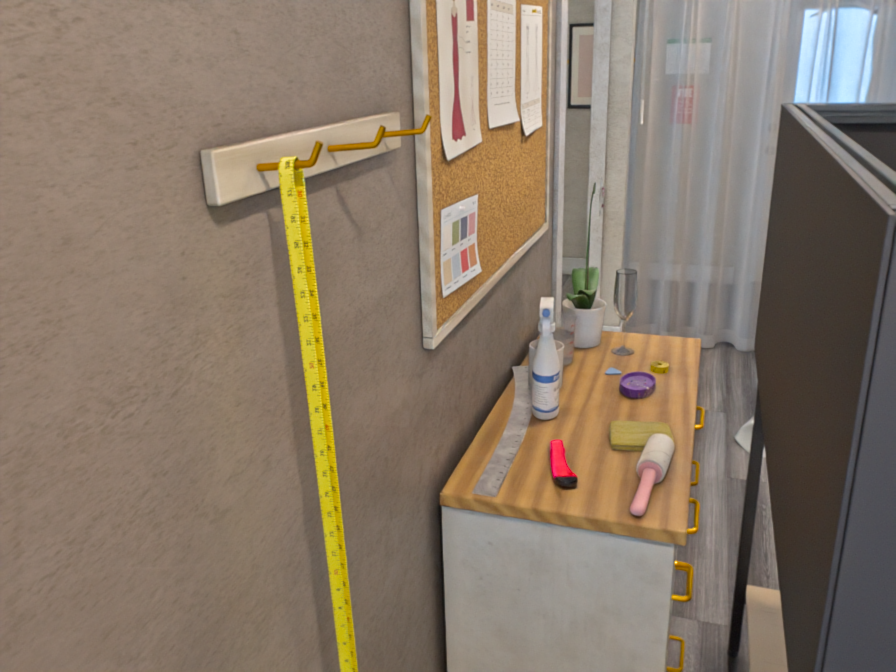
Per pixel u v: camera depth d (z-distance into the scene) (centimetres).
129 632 65.0
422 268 123.9
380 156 106.1
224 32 70.7
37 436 54.2
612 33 388.3
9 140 50.1
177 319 67.7
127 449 63.0
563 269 585.8
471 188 142.9
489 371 171.6
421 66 113.4
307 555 95.0
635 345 203.6
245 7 73.5
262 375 81.7
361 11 97.0
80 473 58.3
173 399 68.1
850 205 77.0
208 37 68.6
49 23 52.3
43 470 54.9
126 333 61.8
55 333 55.0
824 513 76.9
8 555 52.7
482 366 165.7
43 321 53.9
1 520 51.9
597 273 211.1
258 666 85.9
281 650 90.6
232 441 77.4
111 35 57.7
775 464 123.1
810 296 99.7
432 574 143.9
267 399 83.1
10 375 51.7
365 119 97.0
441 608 151.2
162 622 69.1
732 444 331.1
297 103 84.0
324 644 101.7
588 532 132.2
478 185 147.0
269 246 81.0
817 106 165.9
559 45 210.9
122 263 60.7
